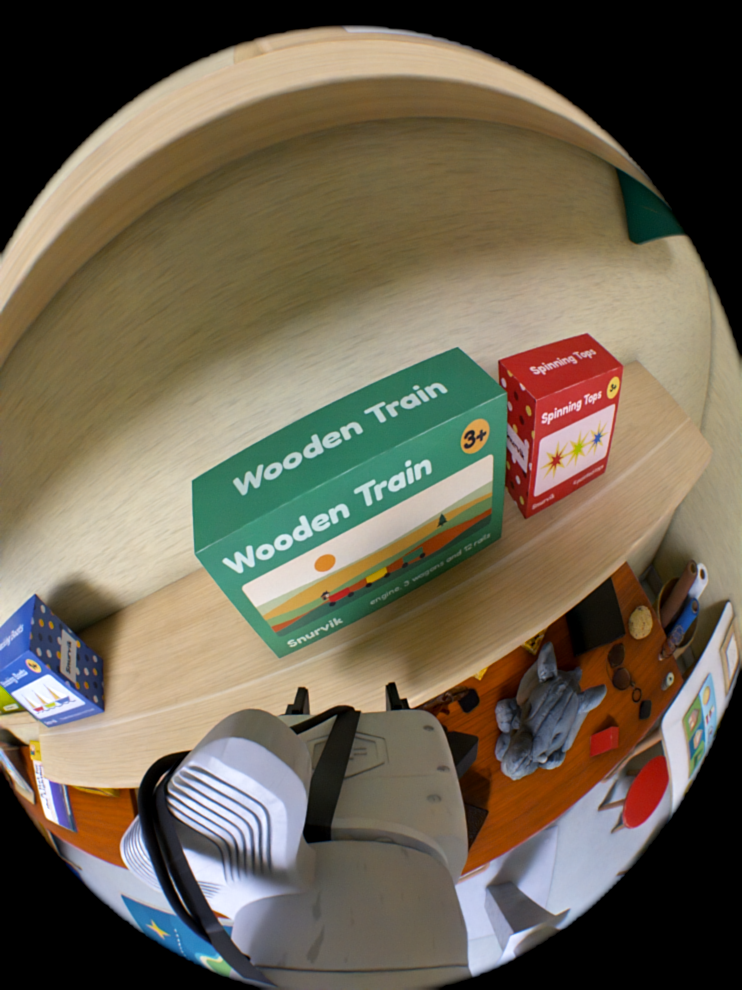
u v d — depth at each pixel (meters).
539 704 0.435
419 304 0.331
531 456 0.310
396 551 0.312
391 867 0.075
